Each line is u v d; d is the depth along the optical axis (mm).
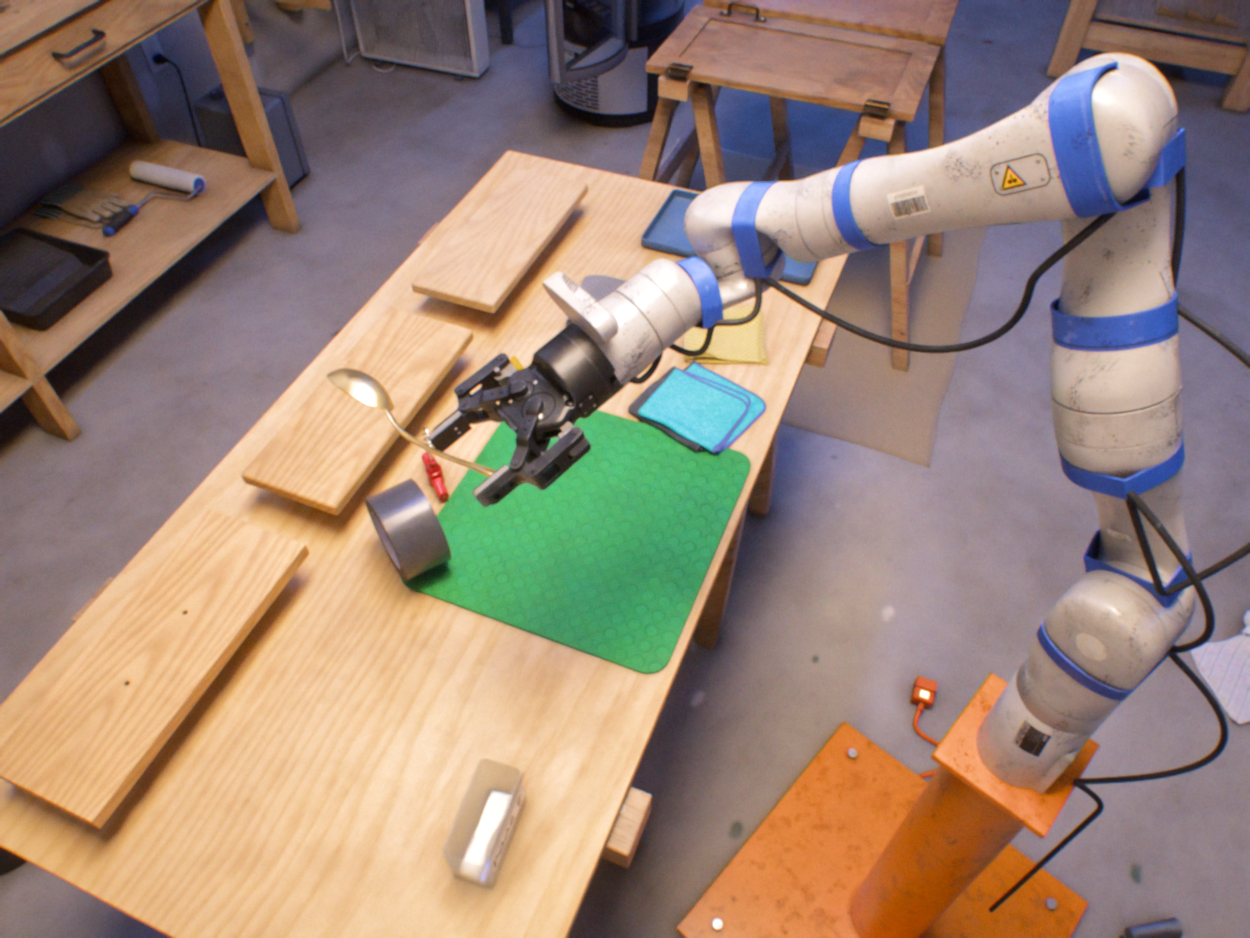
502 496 772
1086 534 2088
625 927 1549
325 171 3098
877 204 691
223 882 897
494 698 1027
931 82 2404
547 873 903
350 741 994
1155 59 3365
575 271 1533
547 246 1579
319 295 2661
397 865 908
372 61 3615
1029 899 1562
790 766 1734
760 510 2108
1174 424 679
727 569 1761
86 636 1079
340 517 1195
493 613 1095
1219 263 2755
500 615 1093
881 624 1936
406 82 3510
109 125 2759
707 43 2094
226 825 934
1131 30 3341
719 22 2167
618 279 1499
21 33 1831
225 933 866
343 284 2694
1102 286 664
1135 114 552
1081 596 778
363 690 1033
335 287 2685
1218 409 2349
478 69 3484
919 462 2230
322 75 3554
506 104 3392
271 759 980
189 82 2995
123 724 933
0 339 2024
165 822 935
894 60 2039
